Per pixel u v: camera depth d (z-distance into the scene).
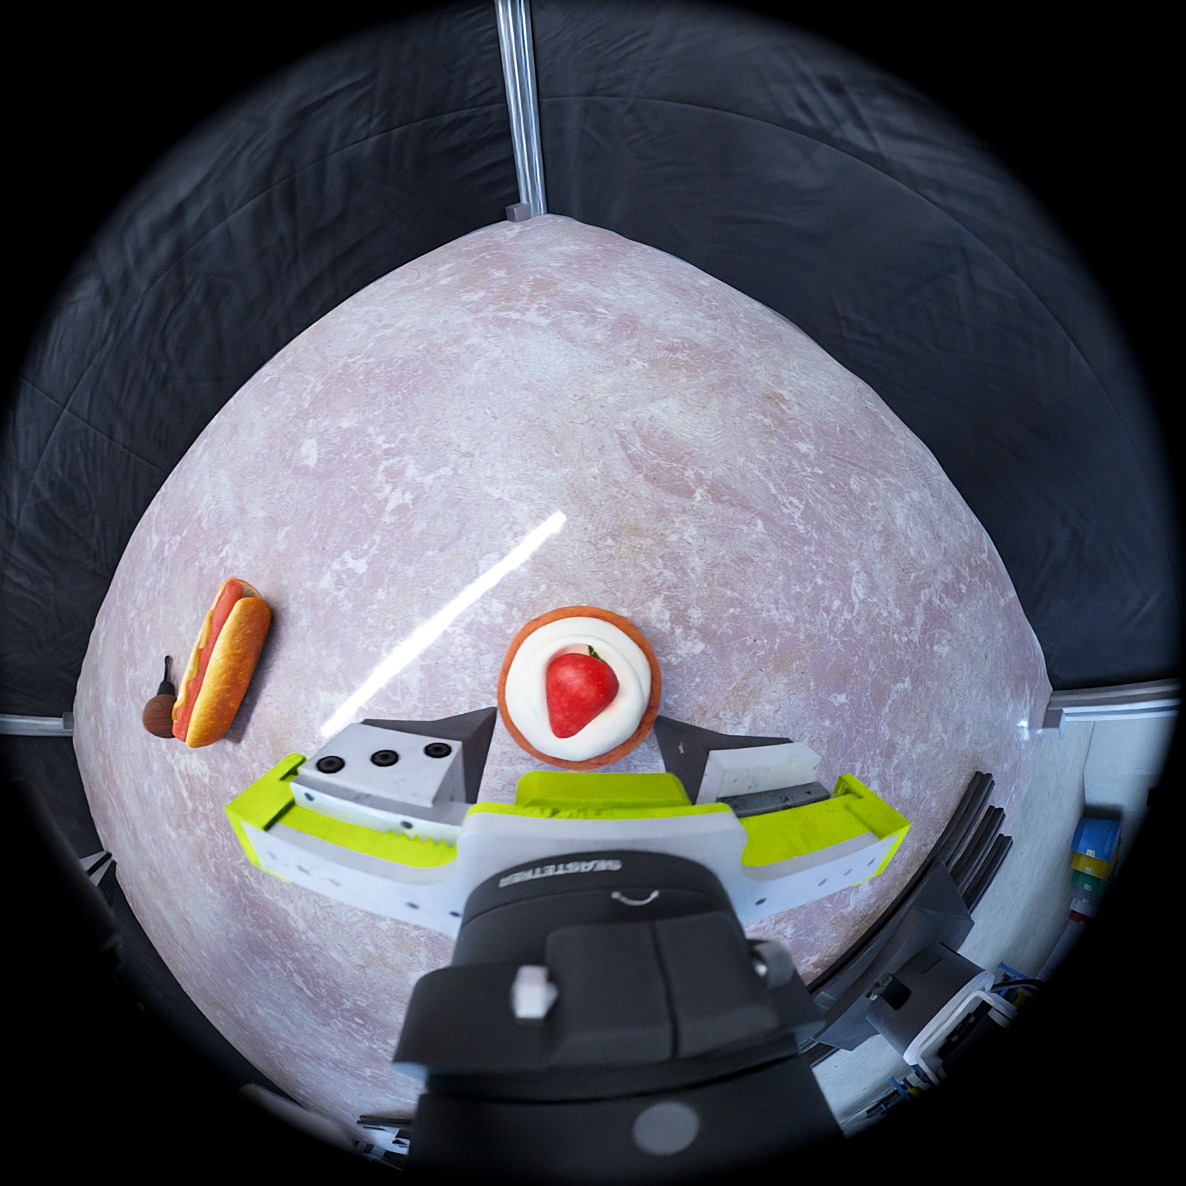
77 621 0.168
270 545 0.217
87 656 0.192
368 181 0.174
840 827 0.065
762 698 0.187
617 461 0.224
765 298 0.266
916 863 0.146
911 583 0.201
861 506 0.216
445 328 0.266
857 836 0.060
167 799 0.158
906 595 0.199
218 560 0.216
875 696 0.183
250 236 0.134
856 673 0.188
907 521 0.213
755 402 0.237
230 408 0.267
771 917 0.150
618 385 0.240
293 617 0.203
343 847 0.052
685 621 0.199
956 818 0.146
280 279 0.208
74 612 0.159
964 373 0.146
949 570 0.203
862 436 0.232
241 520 0.225
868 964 0.106
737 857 0.051
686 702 0.188
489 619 0.201
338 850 0.051
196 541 0.223
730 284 0.280
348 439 0.237
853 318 0.204
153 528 0.233
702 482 0.219
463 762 0.092
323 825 0.056
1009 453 0.145
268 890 0.149
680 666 0.193
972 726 0.170
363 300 0.296
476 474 0.223
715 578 0.204
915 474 0.224
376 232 0.246
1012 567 0.192
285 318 0.257
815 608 0.199
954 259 0.083
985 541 0.209
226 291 0.166
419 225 0.273
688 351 0.250
